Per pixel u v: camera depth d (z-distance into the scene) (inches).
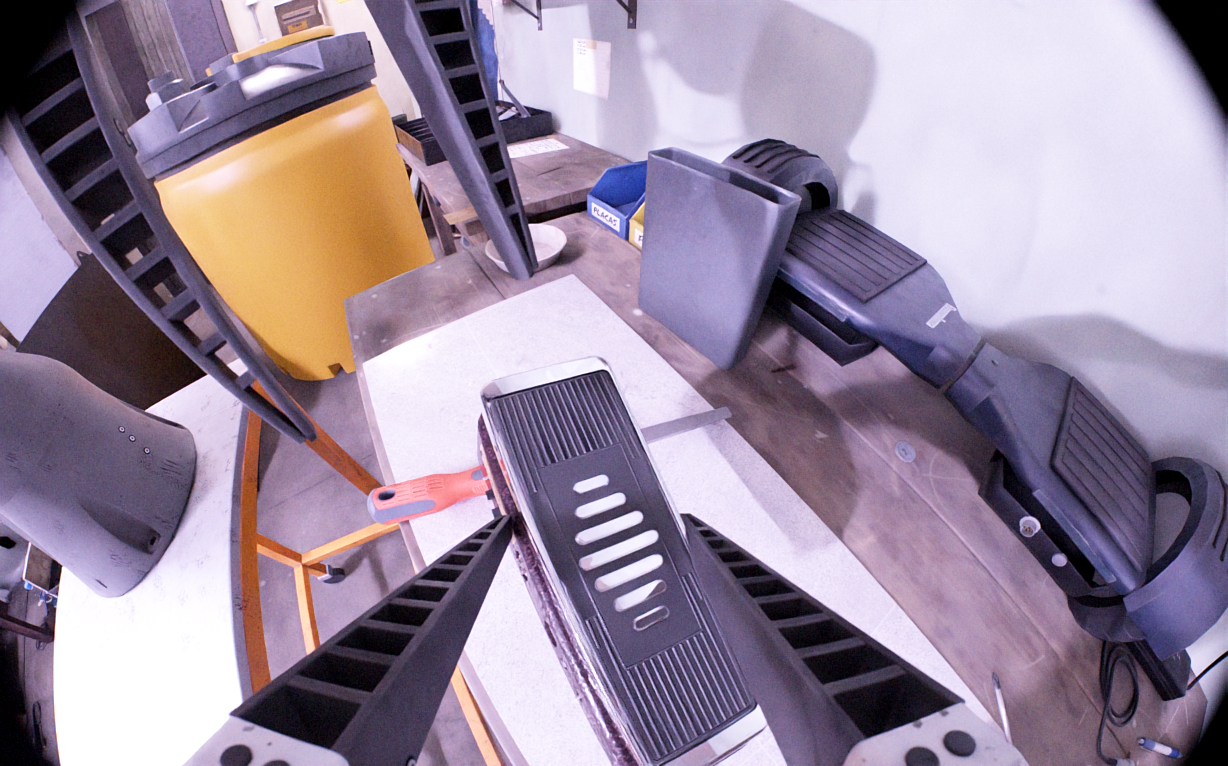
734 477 11.90
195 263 73.05
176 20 31.53
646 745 3.40
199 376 40.12
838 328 14.09
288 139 30.44
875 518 10.97
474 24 54.82
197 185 26.99
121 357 26.88
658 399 13.79
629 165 21.48
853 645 2.08
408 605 2.69
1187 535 3.74
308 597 28.94
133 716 5.47
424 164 29.27
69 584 7.39
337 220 40.69
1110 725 4.86
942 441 12.73
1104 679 5.87
